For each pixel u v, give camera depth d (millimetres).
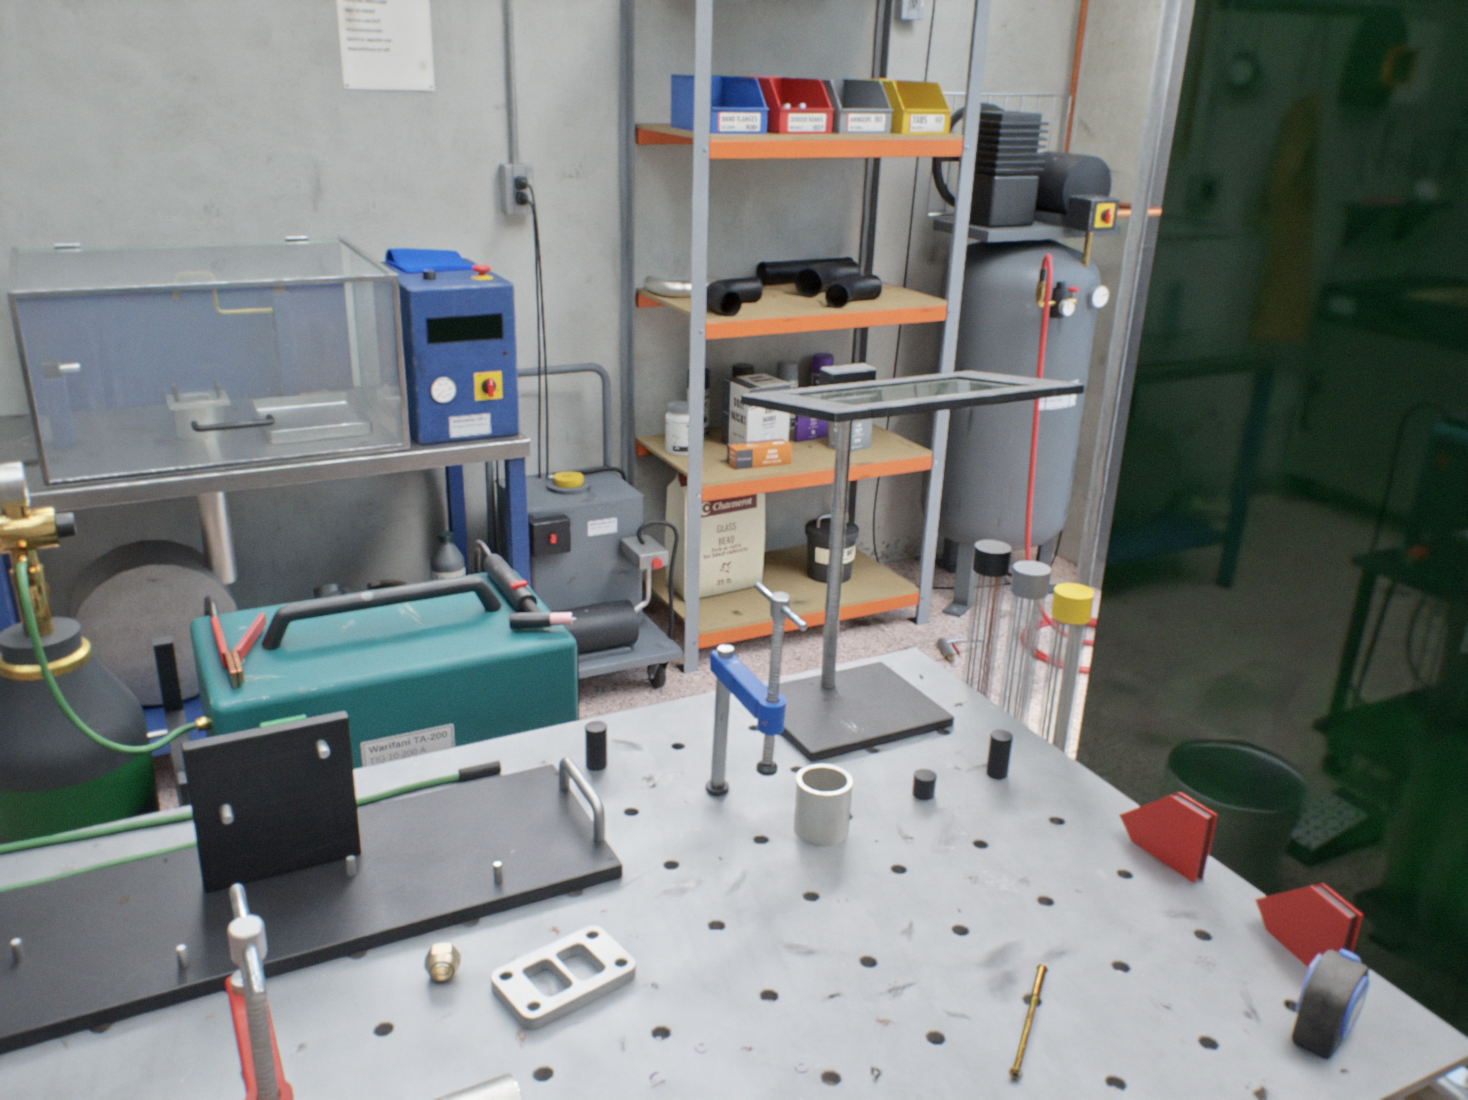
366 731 1468
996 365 3560
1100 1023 1035
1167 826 1232
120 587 2675
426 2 2959
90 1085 943
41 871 1178
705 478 3278
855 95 3288
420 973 1065
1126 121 3774
